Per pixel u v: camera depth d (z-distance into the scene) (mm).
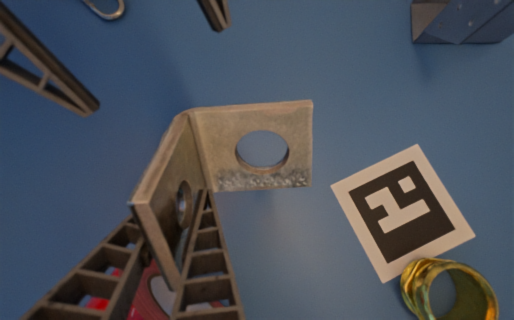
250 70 281
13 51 276
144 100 271
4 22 73
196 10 291
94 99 91
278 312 240
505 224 261
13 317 234
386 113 277
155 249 90
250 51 285
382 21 296
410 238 255
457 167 269
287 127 123
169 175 94
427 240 255
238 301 79
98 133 264
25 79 79
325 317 241
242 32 288
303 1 297
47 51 81
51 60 80
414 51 290
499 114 280
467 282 233
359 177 264
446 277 250
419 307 216
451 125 277
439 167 268
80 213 250
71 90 84
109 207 252
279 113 119
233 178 140
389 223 257
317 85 280
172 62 280
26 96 268
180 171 104
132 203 79
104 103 269
